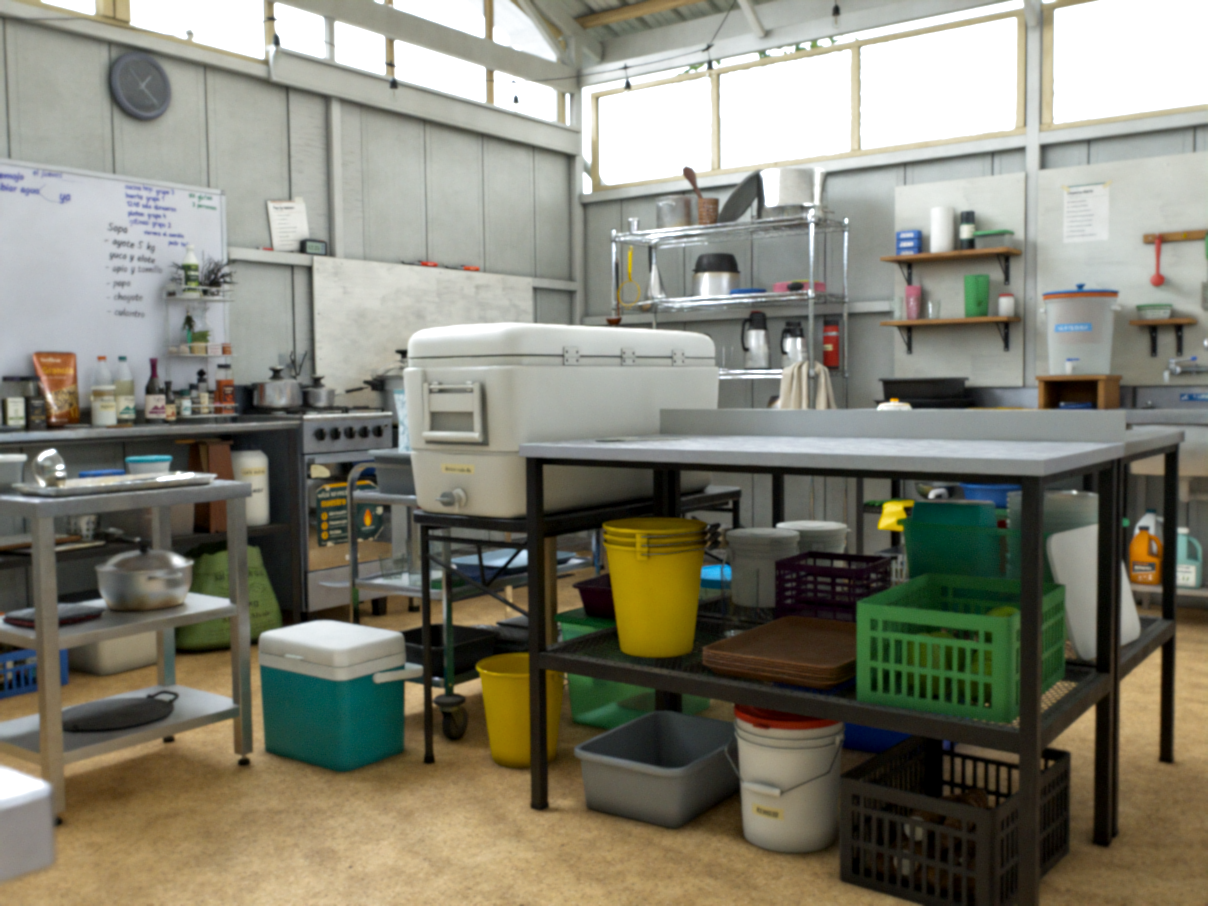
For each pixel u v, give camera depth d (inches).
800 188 229.08
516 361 113.28
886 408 133.34
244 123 206.68
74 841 105.61
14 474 175.56
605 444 107.92
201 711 123.42
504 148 262.17
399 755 129.11
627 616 108.83
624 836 105.31
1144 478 207.48
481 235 256.85
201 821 110.13
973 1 222.74
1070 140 214.13
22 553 157.79
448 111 243.26
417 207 241.06
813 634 111.40
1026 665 83.53
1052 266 216.37
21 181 172.73
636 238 248.42
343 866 99.43
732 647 105.50
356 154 227.09
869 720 91.00
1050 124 215.94
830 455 91.26
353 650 123.60
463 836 105.74
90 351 182.08
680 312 266.08
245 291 207.78
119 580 120.14
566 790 117.39
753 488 259.69
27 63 175.50
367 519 202.84
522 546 116.58
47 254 176.17
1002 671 86.34
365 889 94.84
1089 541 111.13
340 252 222.41
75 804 115.02
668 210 248.87
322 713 124.41
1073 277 214.27
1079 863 98.32
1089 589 108.60
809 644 107.19
